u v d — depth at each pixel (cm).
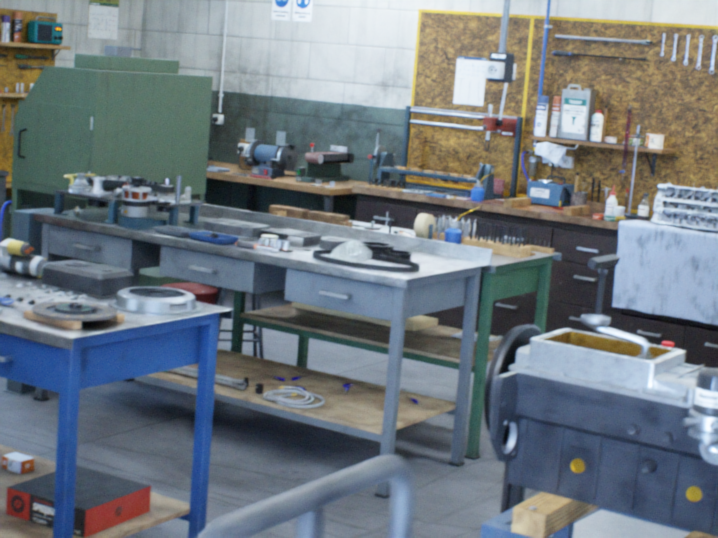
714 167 768.3
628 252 734.2
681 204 729.4
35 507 403.9
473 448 576.4
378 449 581.2
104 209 633.7
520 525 303.9
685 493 297.0
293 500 134.5
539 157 826.9
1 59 881.7
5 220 908.1
